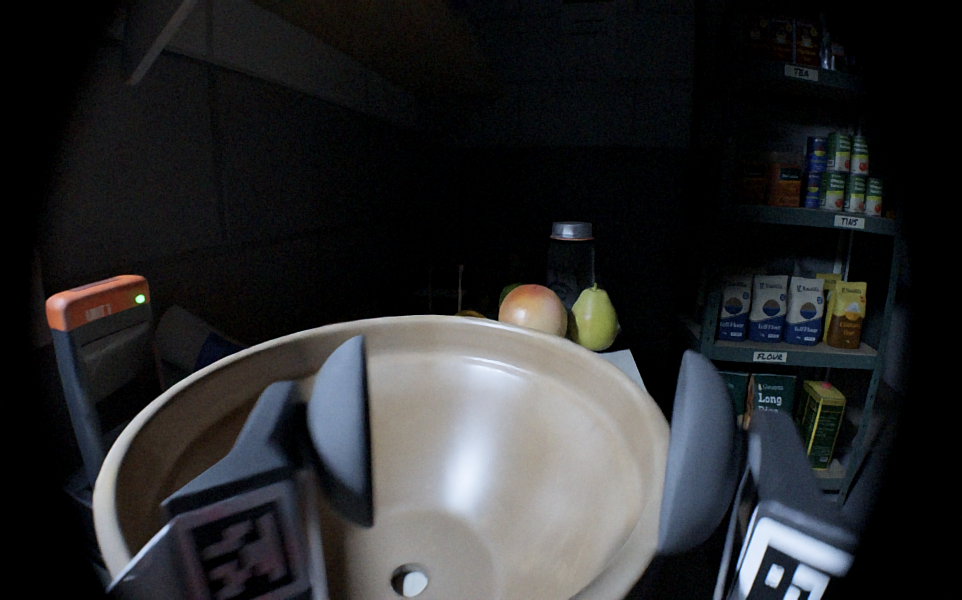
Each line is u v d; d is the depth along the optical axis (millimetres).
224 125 504
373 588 235
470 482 304
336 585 235
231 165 523
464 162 1635
